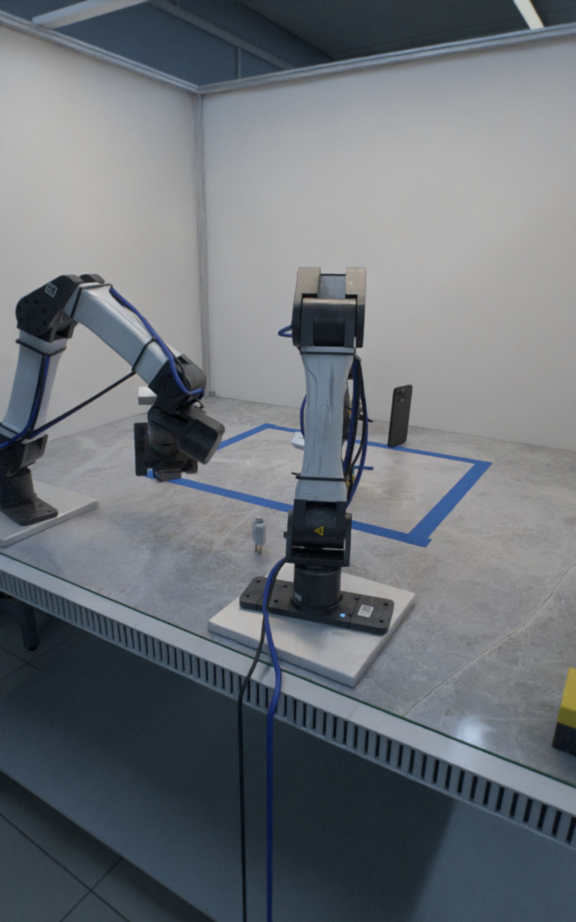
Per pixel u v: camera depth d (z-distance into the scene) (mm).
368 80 1483
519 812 534
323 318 715
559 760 555
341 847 1141
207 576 880
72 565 906
